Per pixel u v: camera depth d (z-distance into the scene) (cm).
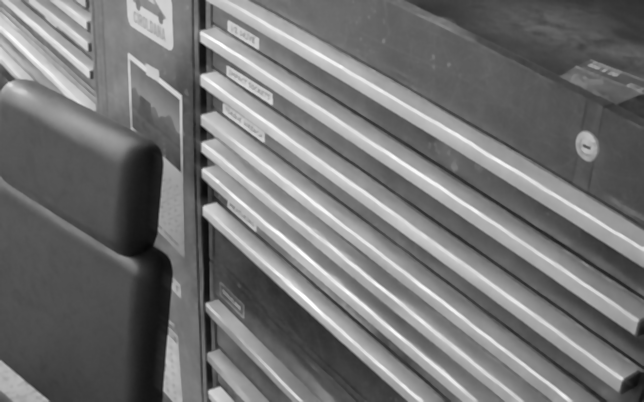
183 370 189.8
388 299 119.8
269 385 159.6
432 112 105.7
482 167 103.2
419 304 118.0
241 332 159.8
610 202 89.5
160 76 163.2
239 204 145.8
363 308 125.1
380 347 128.5
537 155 95.9
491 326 107.4
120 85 178.7
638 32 126.6
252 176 142.6
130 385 164.9
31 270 176.6
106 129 155.8
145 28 163.3
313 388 147.2
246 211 144.6
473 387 112.3
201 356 180.8
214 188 151.4
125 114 180.2
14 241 178.4
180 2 150.3
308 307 136.8
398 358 126.3
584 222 89.6
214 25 143.5
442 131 103.2
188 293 177.2
